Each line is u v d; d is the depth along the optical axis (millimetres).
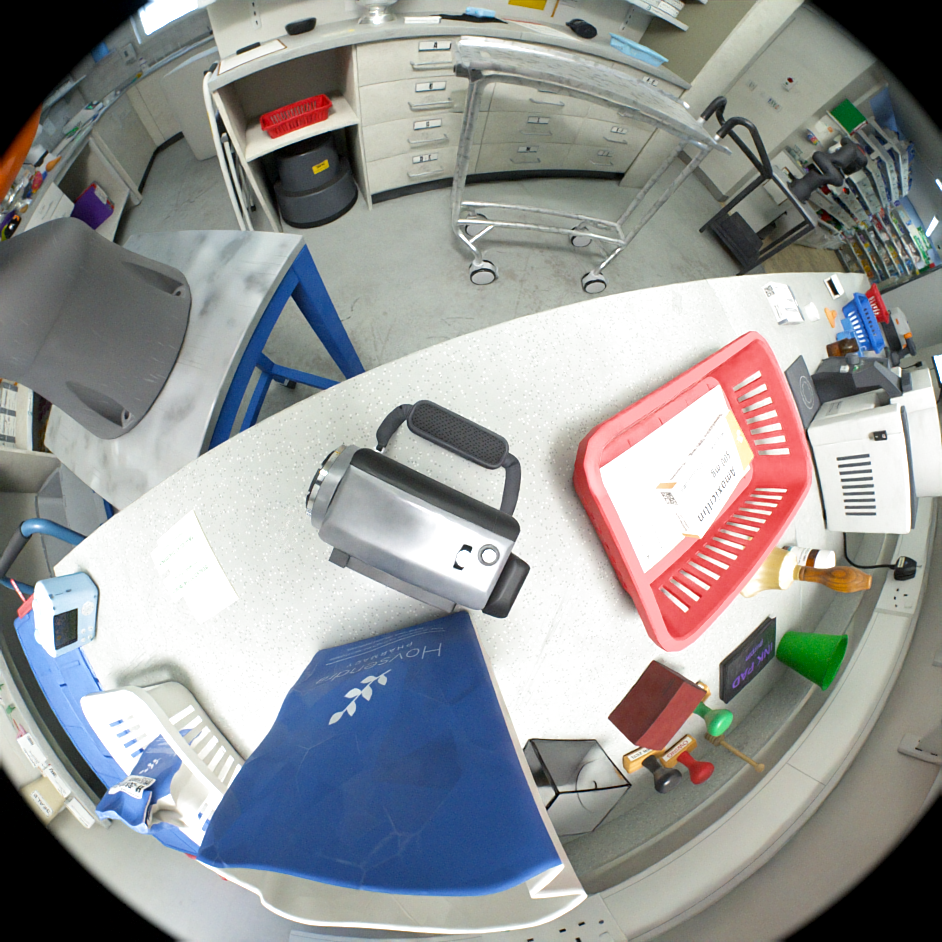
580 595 246
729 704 270
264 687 194
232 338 258
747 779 184
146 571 181
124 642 161
